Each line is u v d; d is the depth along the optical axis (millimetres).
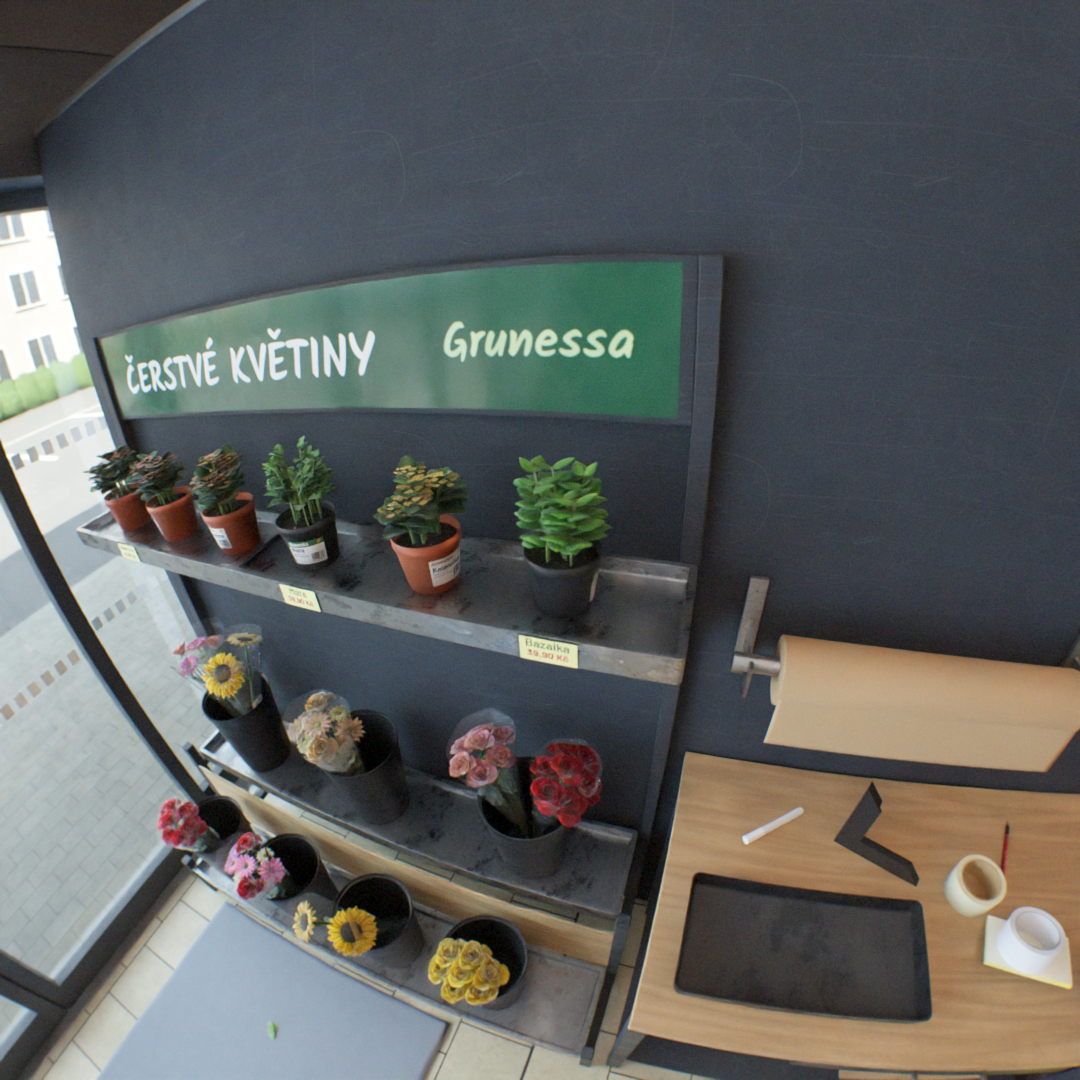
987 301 454
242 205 716
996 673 565
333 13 511
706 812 862
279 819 1341
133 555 937
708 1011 563
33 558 1029
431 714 1236
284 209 699
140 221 795
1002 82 324
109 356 987
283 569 849
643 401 658
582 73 487
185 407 971
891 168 428
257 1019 1086
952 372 511
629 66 467
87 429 1211
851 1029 494
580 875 1088
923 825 749
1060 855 609
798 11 372
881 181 440
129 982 1111
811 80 410
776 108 441
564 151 545
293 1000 1151
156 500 976
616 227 576
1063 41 266
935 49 337
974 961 519
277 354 819
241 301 789
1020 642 629
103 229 835
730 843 801
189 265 812
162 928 1297
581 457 756
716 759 962
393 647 1148
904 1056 438
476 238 639
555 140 541
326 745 1002
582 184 561
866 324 528
